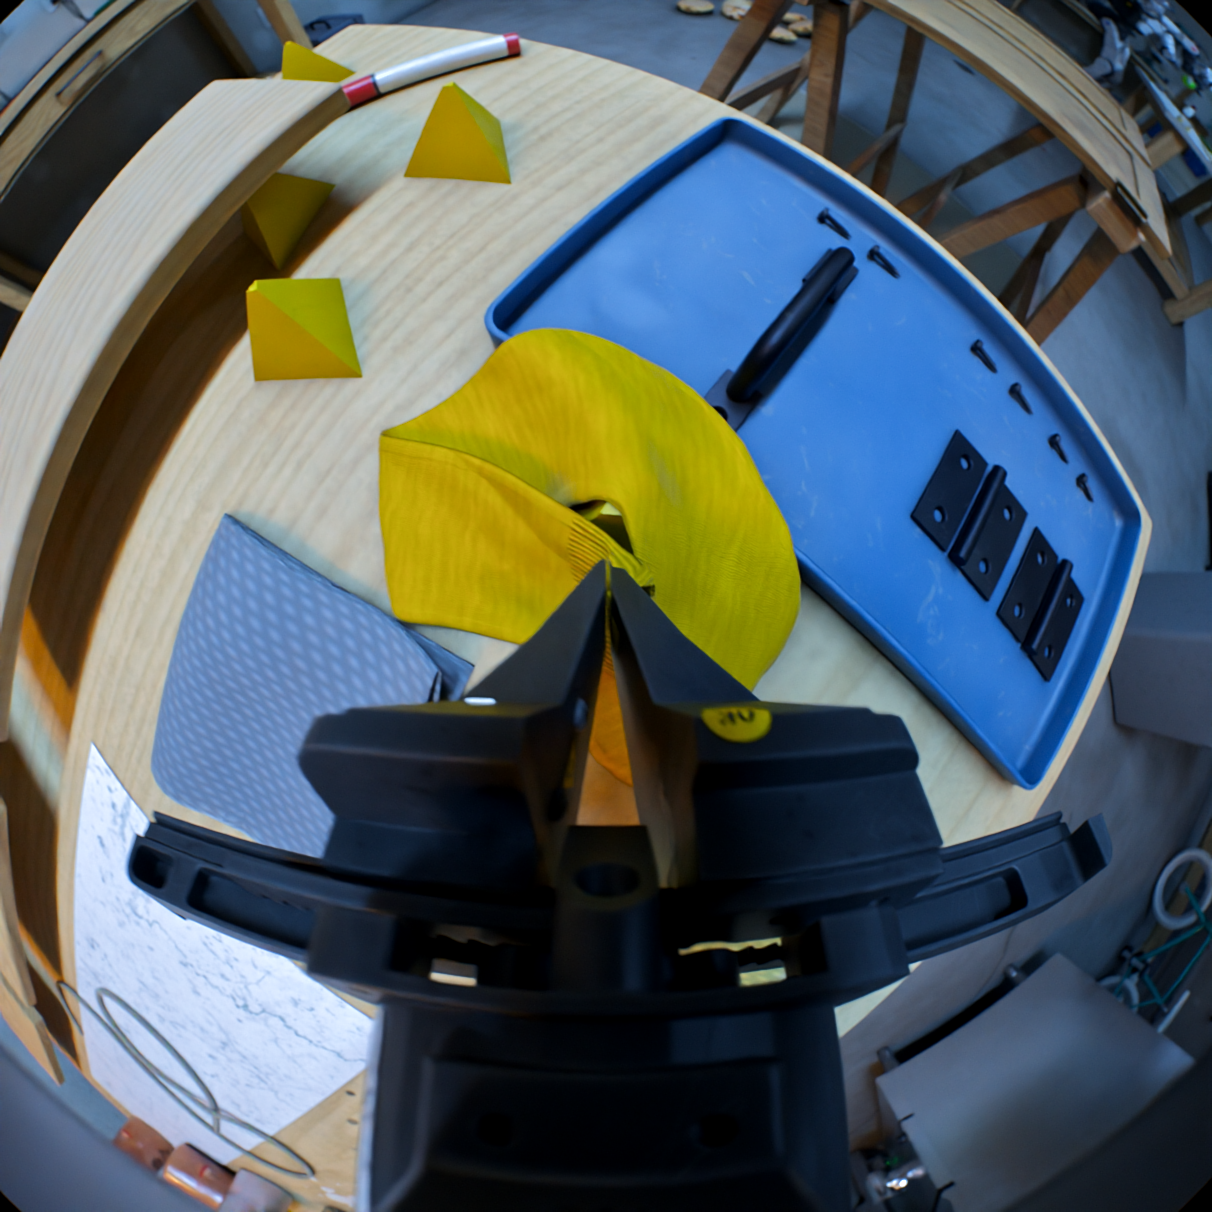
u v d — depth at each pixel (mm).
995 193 881
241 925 53
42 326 99
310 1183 186
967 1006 949
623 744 172
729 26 860
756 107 875
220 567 156
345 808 58
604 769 174
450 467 150
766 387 168
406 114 166
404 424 167
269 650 156
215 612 153
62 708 173
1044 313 451
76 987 180
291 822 170
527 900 56
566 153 167
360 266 169
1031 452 169
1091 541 170
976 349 163
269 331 141
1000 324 155
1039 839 57
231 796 165
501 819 56
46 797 175
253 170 107
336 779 53
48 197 384
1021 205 331
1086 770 929
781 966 65
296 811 170
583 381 143
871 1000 178
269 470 171
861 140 878
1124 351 895
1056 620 168
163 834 60
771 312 167
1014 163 874
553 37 863
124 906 175
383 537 162
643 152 168
